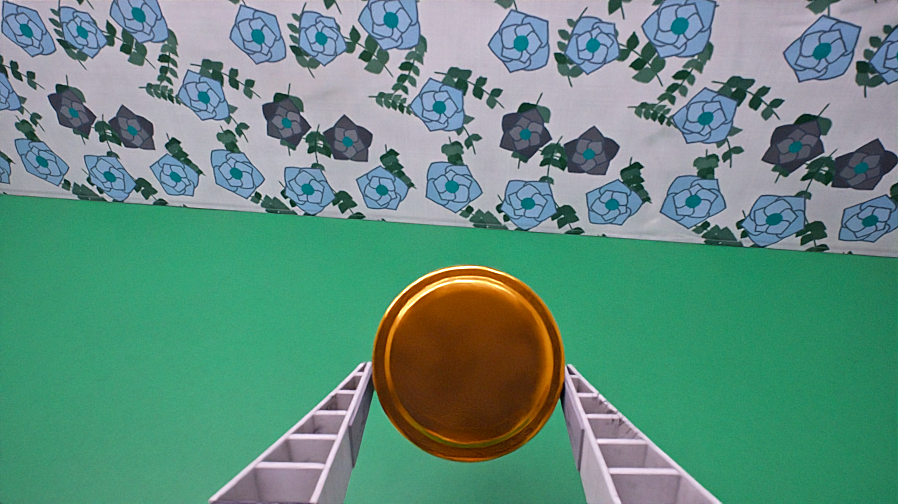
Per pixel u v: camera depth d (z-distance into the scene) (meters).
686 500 0.137
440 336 0.186
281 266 0.454
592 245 0.476
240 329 0.388
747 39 0.372
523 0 0.379
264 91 0.451
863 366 0.353
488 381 0.182
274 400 0.333
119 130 0.497
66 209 0.540
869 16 0.353
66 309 0.409
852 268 0.444
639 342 0.373
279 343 0.376
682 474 0.137
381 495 0.280
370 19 0.402
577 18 0.380
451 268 0.195
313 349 0.370
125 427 0.317
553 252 0.468
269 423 0.319
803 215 0.447
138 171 0.524
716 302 0.409
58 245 0.484
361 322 0.393
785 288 0.423
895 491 0.279
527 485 0.284
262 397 0.335
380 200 0.501
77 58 0.459
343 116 0.454
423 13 0.394
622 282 0.431
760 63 0.380
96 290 0.428
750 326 0.386
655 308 0.404
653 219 0.470
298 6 0.404
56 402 0.334
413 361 0.184
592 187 0.460
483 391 0.181
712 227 0.466
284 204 0.521
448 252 0.469
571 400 0.175
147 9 0.423
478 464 0.295
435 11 0.392
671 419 0.319
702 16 0.368
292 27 0.415
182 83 0.458
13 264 0.460
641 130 0.423
